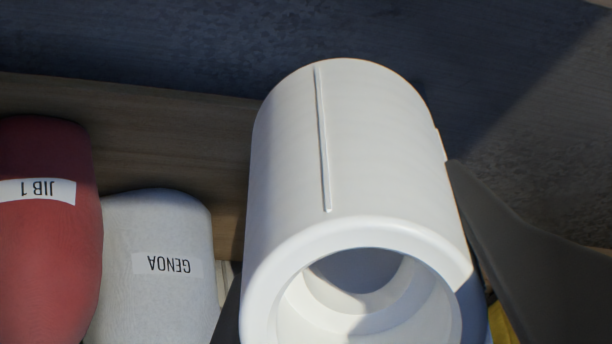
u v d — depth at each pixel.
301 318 0.134
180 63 1.771
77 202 1.637
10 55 1.707
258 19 1.673
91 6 1.610
